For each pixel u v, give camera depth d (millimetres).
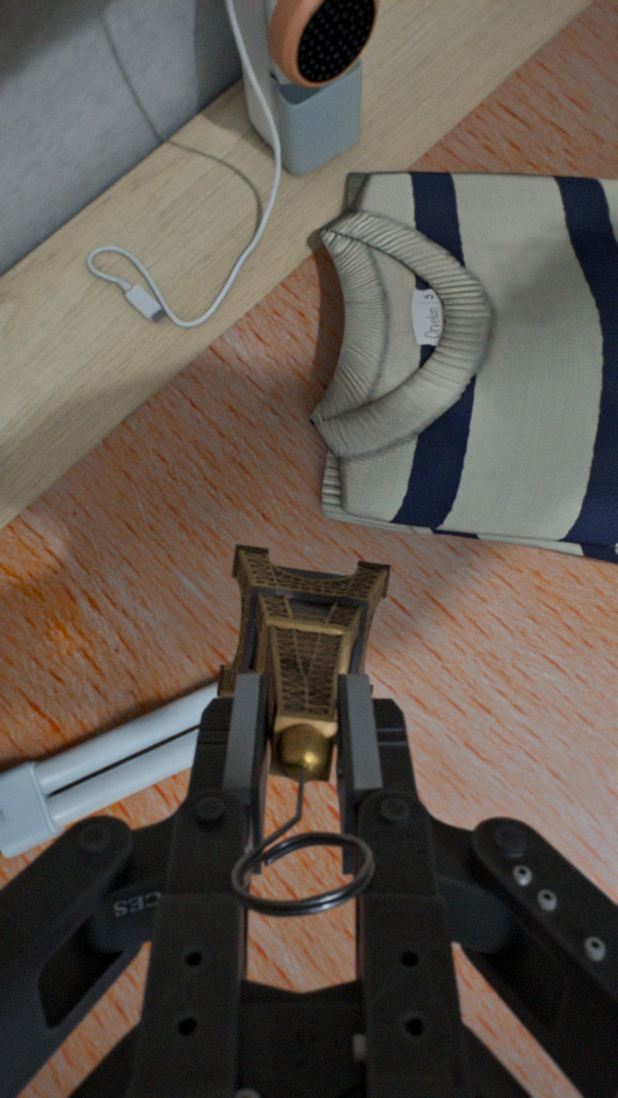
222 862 127
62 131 504
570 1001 116
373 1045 97
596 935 116
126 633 478
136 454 507
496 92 568
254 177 559
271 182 558
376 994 102
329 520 492
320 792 451
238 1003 104
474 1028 419
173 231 551
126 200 558
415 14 590
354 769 147
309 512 493
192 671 471
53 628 480
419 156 559
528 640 469
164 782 455
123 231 552
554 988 129
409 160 559
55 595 485
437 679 465
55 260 548
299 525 491
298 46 446
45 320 536
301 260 541
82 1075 419
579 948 114
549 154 553
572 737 454
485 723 458
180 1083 92
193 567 487
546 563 480
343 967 428
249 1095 96
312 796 451
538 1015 125
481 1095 98
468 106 568
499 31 584
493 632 471
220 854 128
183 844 130
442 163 554
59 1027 124
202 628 477
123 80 511
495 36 583
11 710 469
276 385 516
